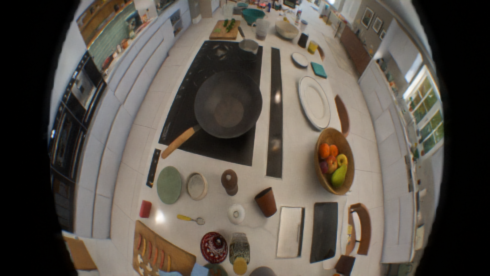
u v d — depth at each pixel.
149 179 0.486
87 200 0.510
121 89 1.154
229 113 0.633
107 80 0.825
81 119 0.459
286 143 0.605
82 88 0.431
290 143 0.606
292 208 0.495
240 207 0.335
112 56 0.914
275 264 0.406
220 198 0.497
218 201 0.492
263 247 0.434
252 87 0.628
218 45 0.866
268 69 0.790
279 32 0.930
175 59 2.185
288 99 0.706
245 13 1.014
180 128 0.593
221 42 0.885
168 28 1.985
